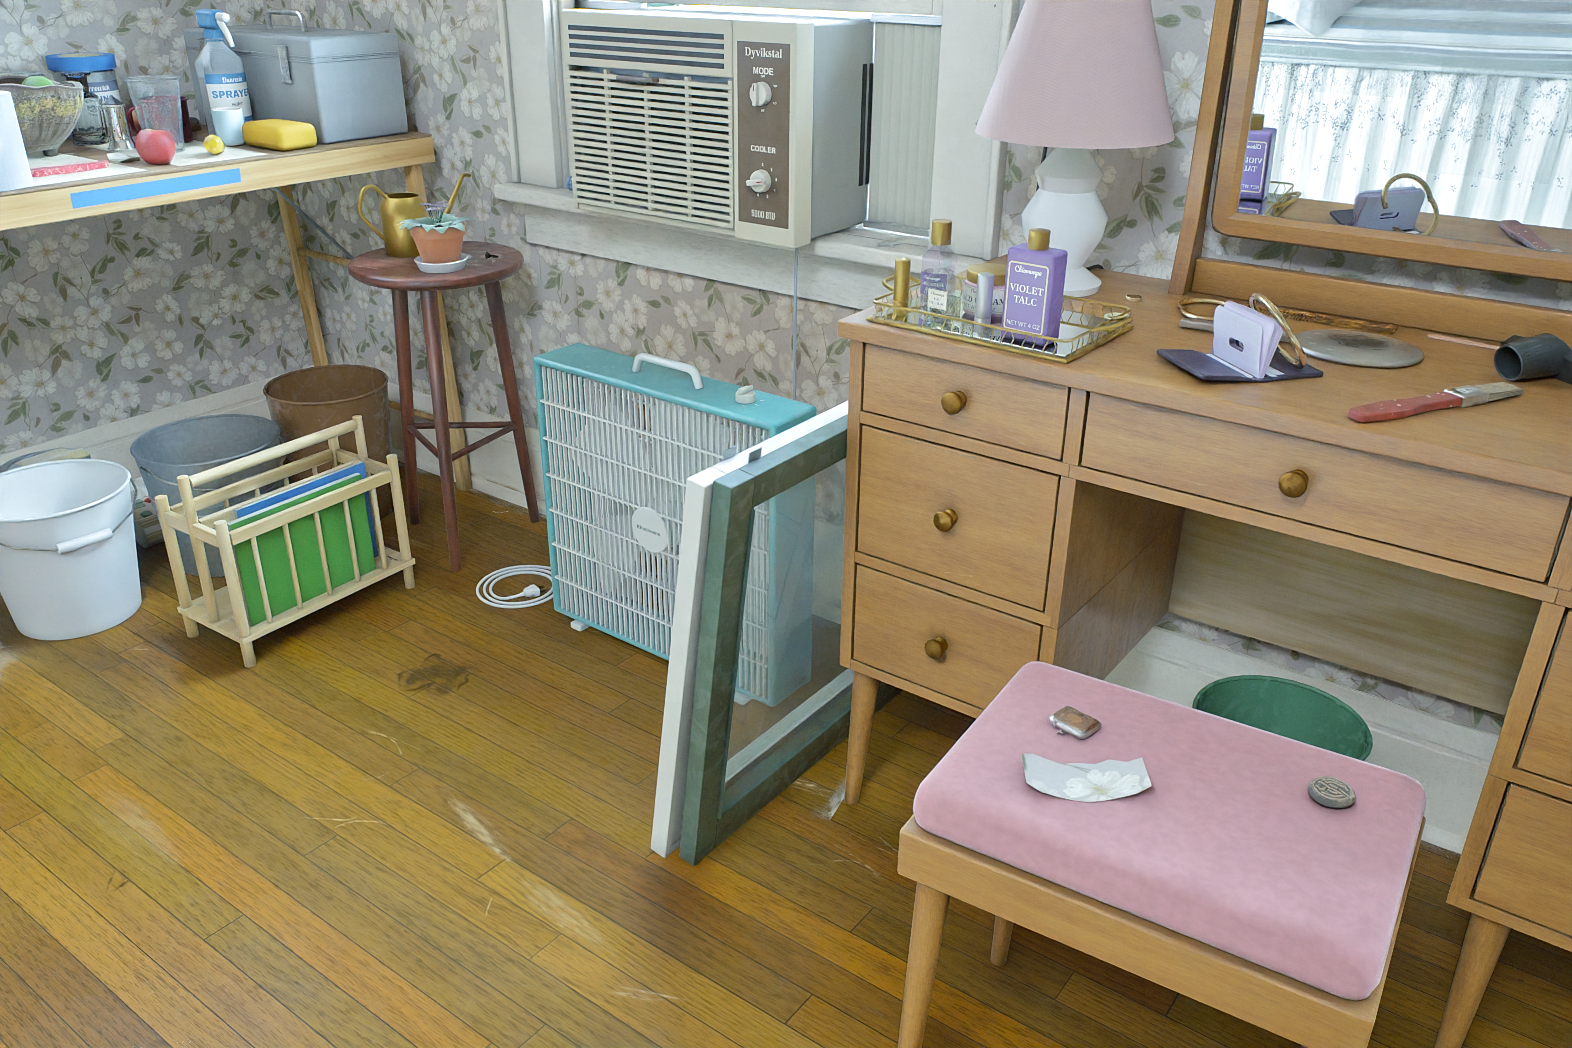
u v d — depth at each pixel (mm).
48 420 2601
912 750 1940
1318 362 1358
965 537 1513
